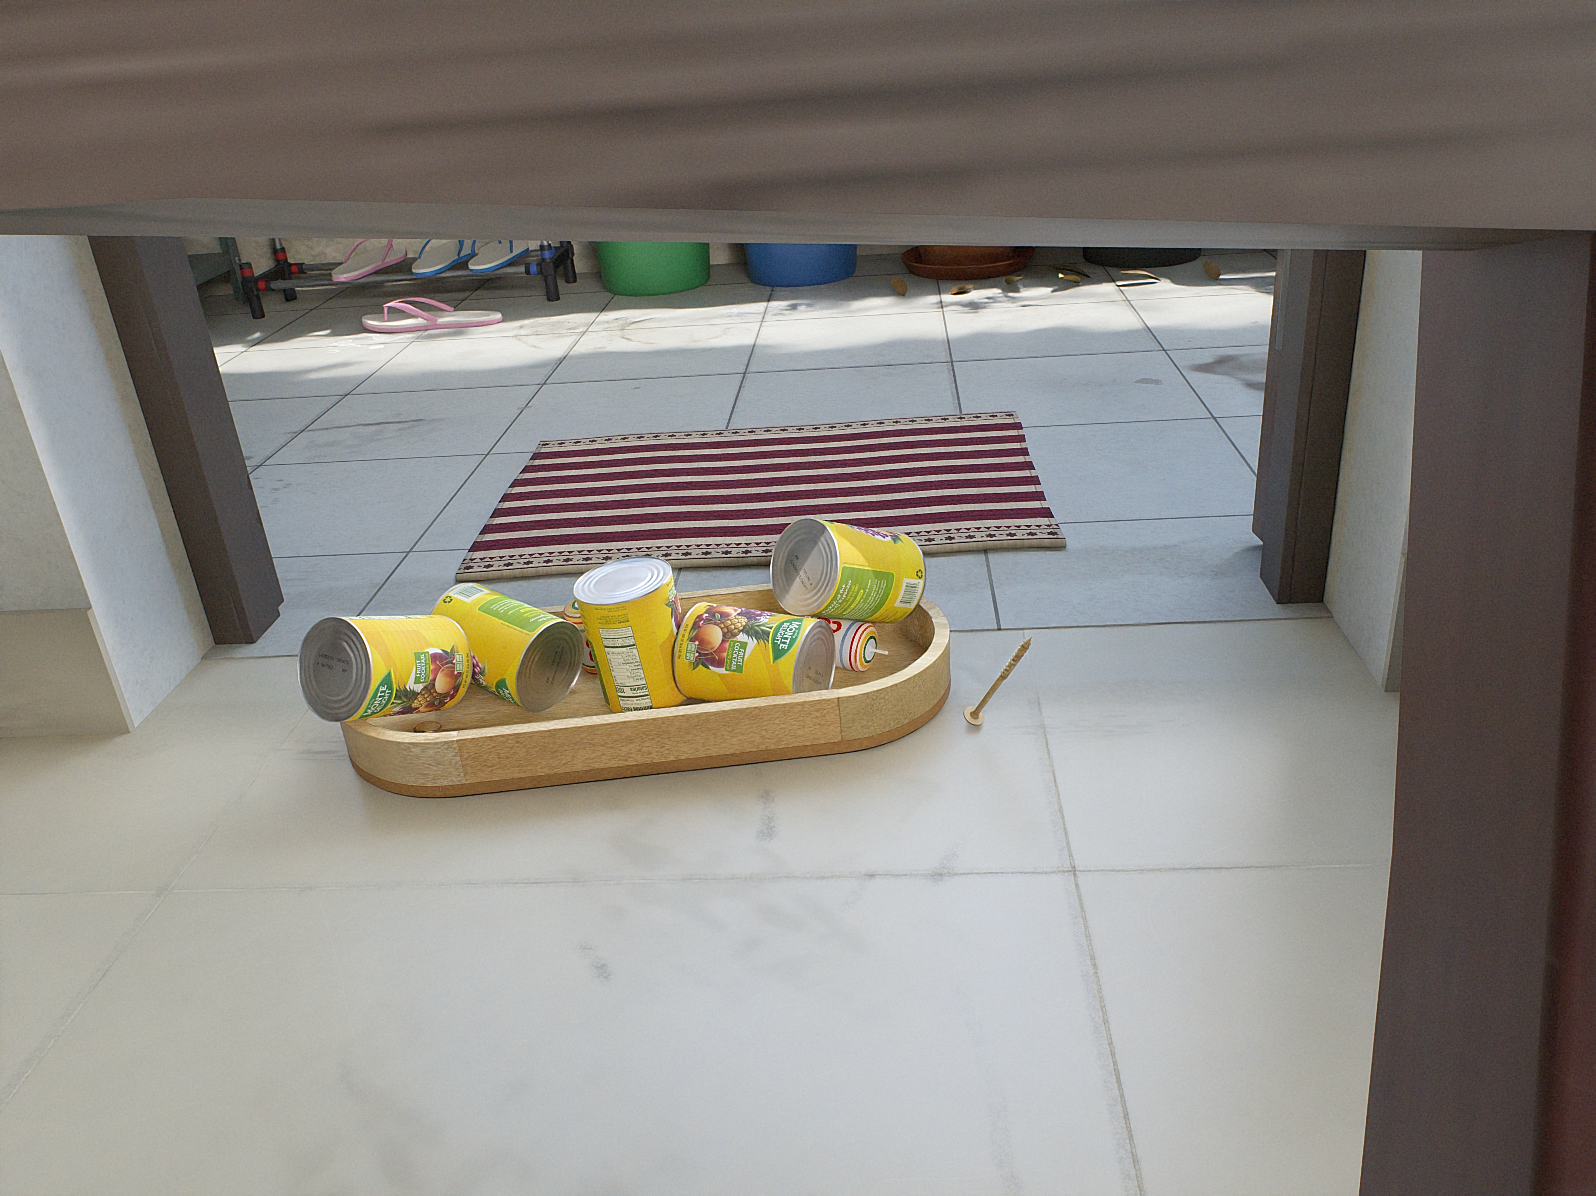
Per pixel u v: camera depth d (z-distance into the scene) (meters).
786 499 1.381
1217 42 0.084
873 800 0.892
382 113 0.089
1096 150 0.086
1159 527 1.266
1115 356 1.801
